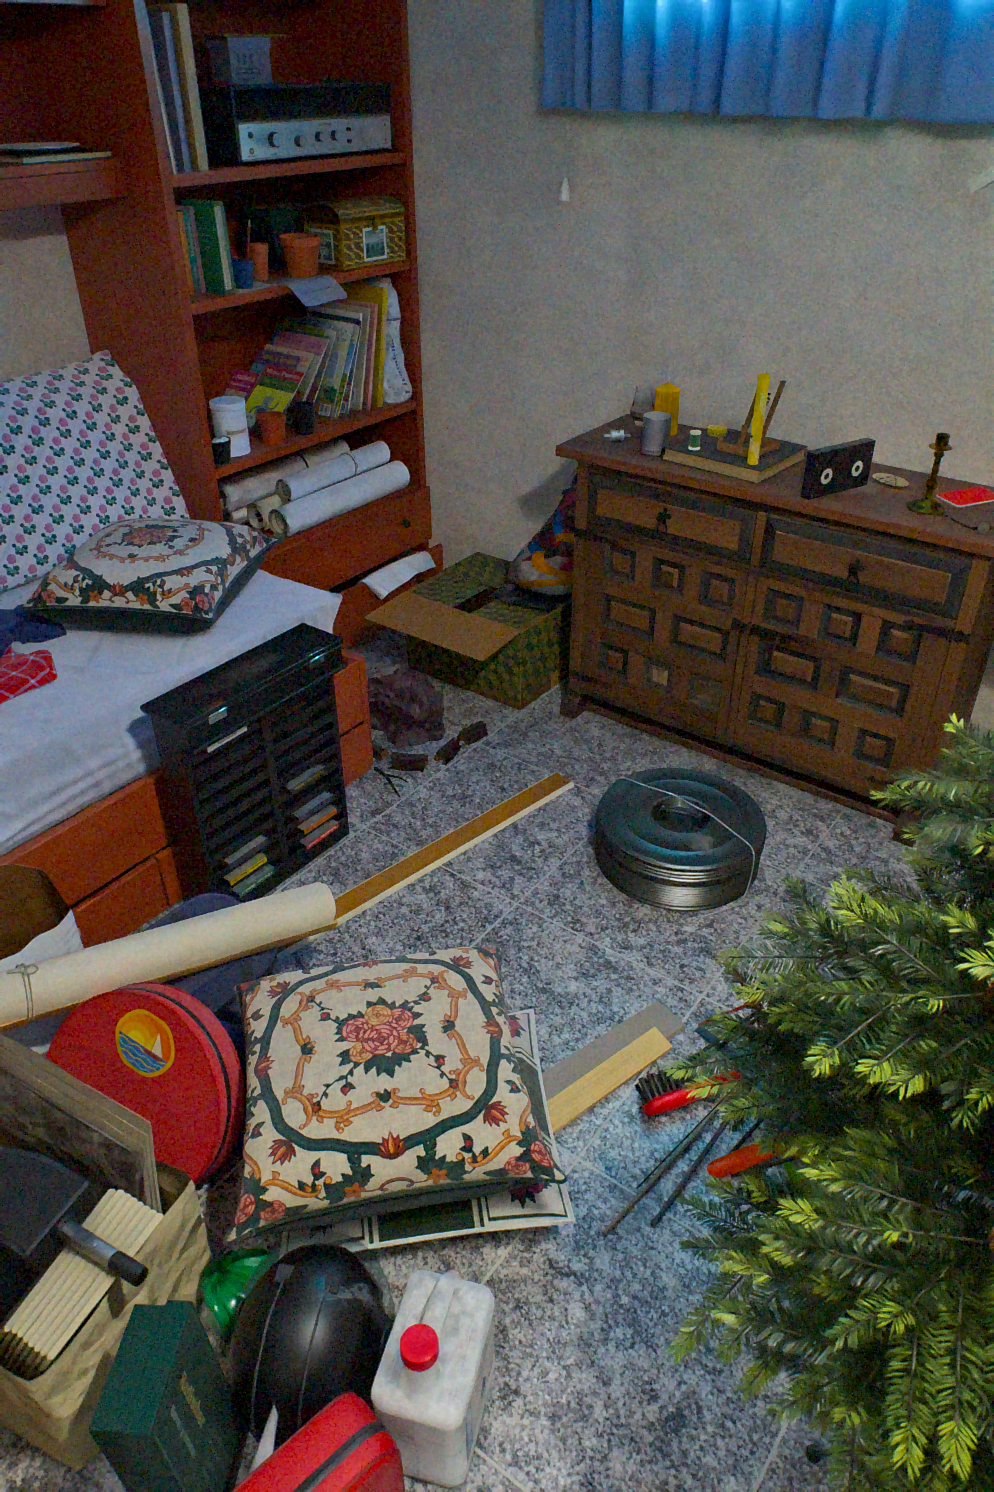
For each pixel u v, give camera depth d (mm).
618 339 2778
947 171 2157
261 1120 1520
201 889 2228
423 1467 1361
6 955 1922
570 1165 1784
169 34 2240
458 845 2488
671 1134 1835
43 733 1977
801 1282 897
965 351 2289
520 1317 1568
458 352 3111
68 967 1731
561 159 2648
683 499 2475
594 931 2261
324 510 3045
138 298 2524
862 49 2093
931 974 863
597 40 2360
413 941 2235
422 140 2862
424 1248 1659
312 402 2930
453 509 3404
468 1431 1344
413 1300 1391
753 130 2345
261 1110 1533
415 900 2343
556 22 2420
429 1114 1506
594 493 2615
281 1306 1364
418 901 2341
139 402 2694
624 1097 1900
